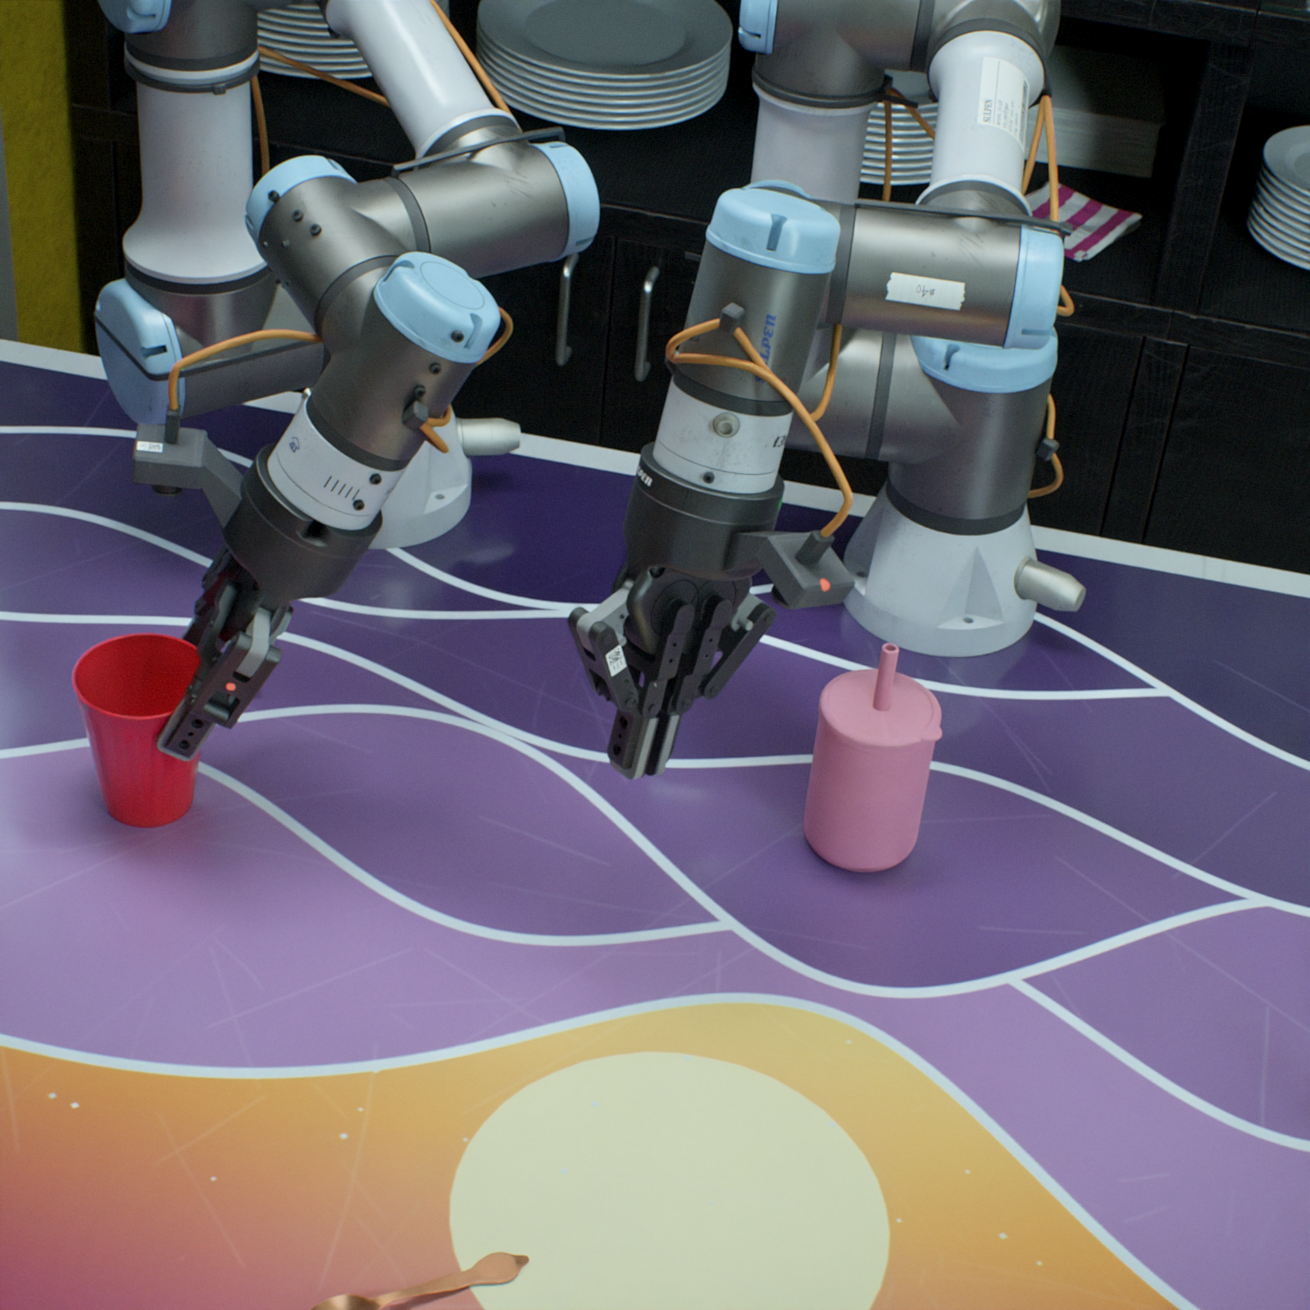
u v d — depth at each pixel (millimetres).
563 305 2644
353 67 2716
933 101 1486
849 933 1467
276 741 1555
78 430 1794
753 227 1257
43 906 1430
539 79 2666
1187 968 1468
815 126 1514
